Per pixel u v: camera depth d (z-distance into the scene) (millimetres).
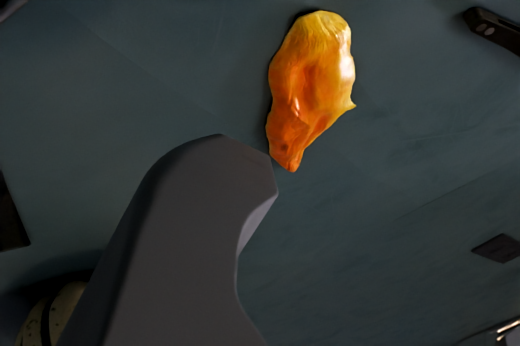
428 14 269
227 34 244
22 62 226
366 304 577
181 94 266
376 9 257
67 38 223
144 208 122
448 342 831
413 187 406
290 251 430
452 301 665
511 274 651
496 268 614
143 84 254
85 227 332
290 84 271
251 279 450
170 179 134
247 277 445
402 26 271
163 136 286
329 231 422
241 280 446
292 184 356
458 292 643
